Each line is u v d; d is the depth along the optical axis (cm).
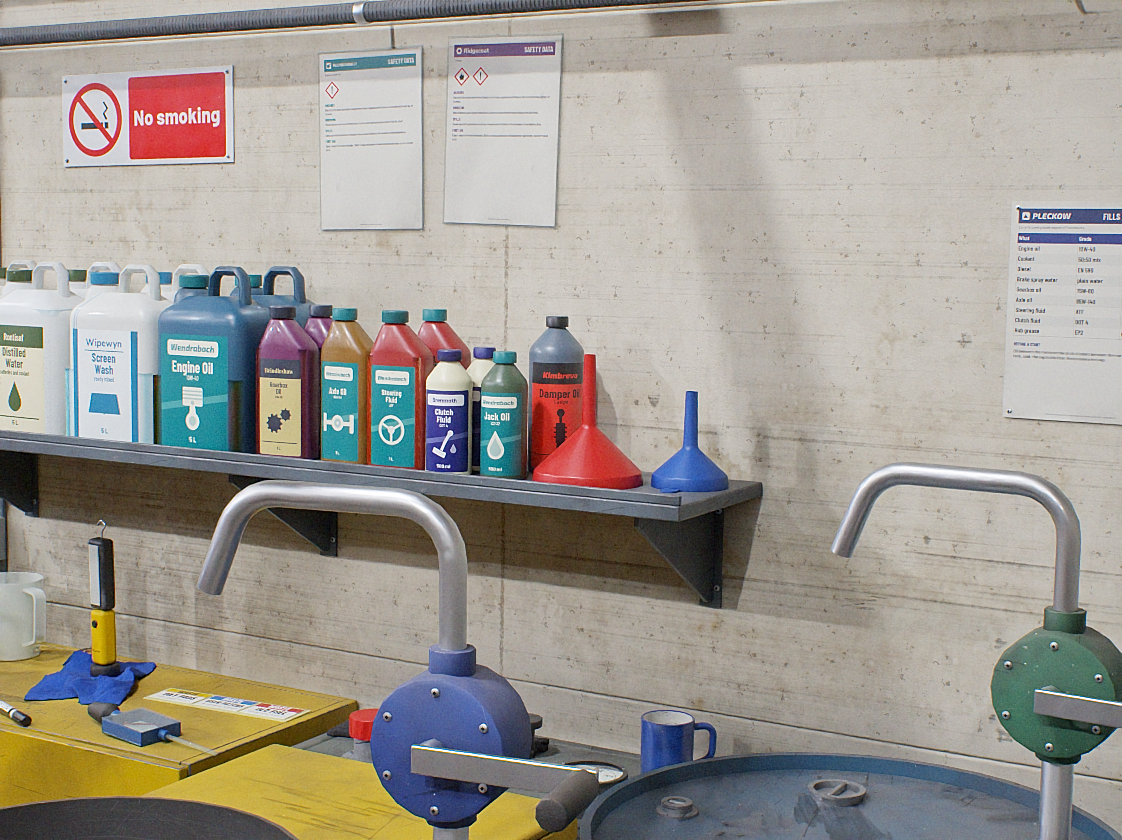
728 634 252.8
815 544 244.5
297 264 288.2
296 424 261.1
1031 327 225.6
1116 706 153.2
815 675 246.2
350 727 252.3
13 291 291.6
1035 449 227.2
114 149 306.7
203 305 267.7
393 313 250.6
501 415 242.2
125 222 307.4
